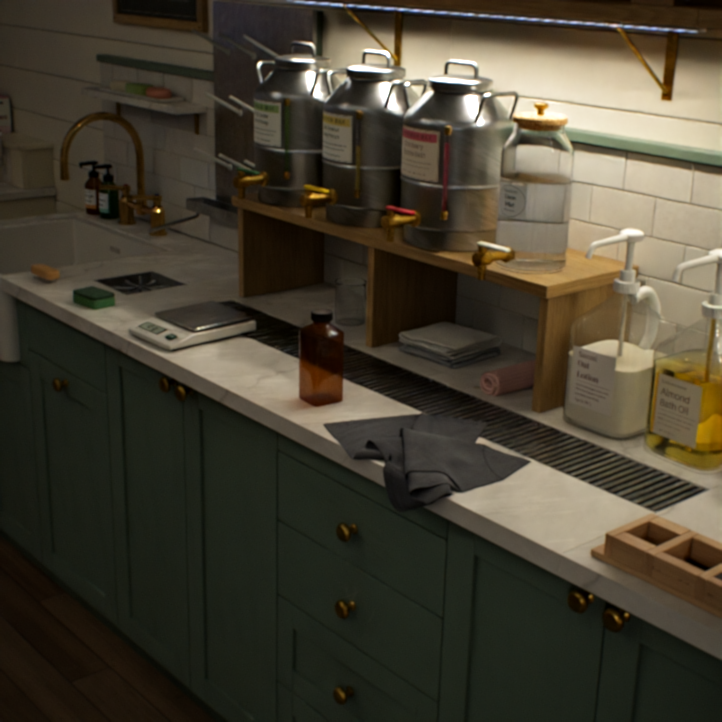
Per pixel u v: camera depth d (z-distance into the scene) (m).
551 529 1.753
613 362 2.038
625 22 1.960
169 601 2.732
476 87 2.270
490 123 2.259
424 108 2.287
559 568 1.688
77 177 4.010
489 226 2.326
